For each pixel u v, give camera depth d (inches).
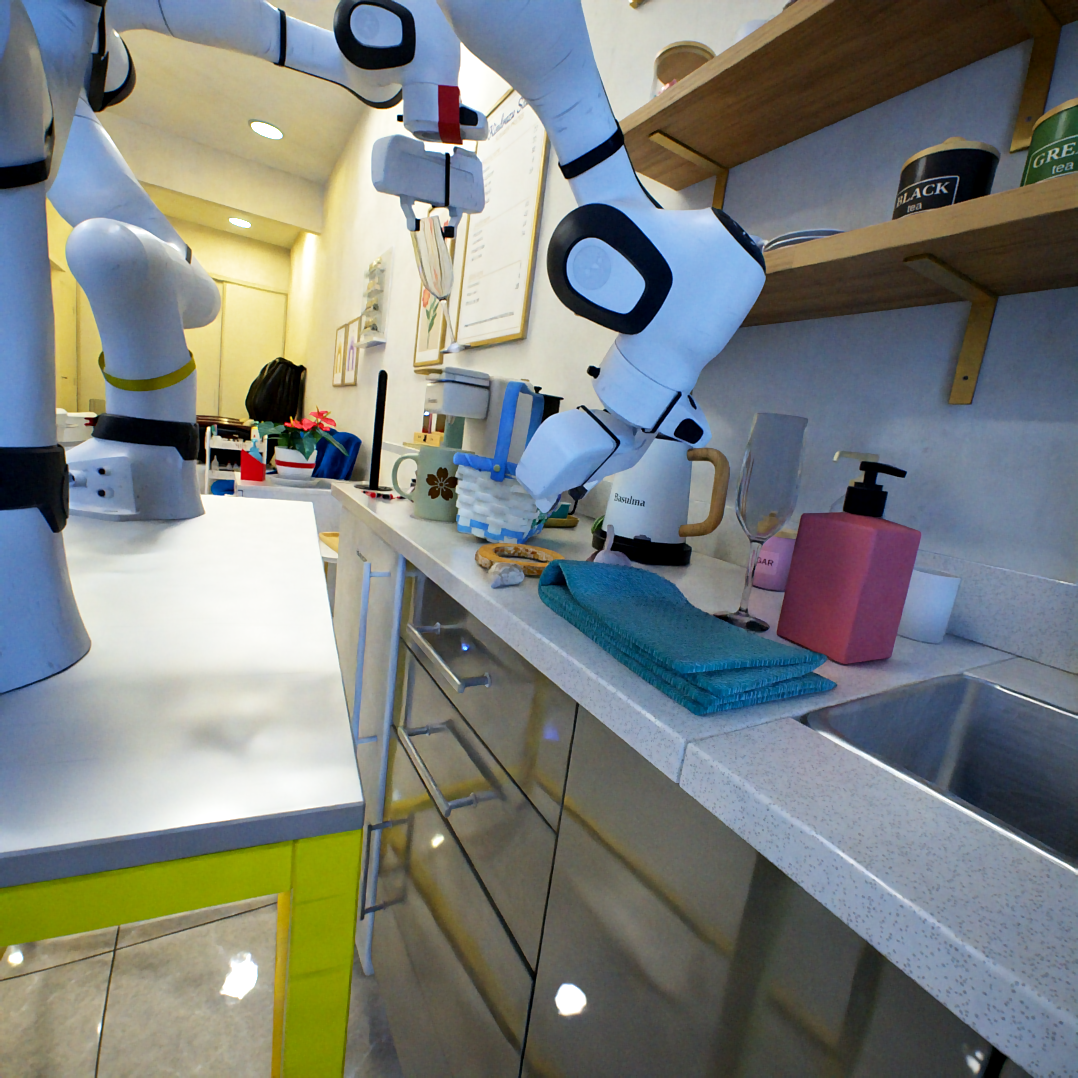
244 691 13.95
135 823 9.23
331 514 95.49
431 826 29.13
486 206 71.14
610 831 16.41
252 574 23.46
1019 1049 7.29
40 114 11.01
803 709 15.24
